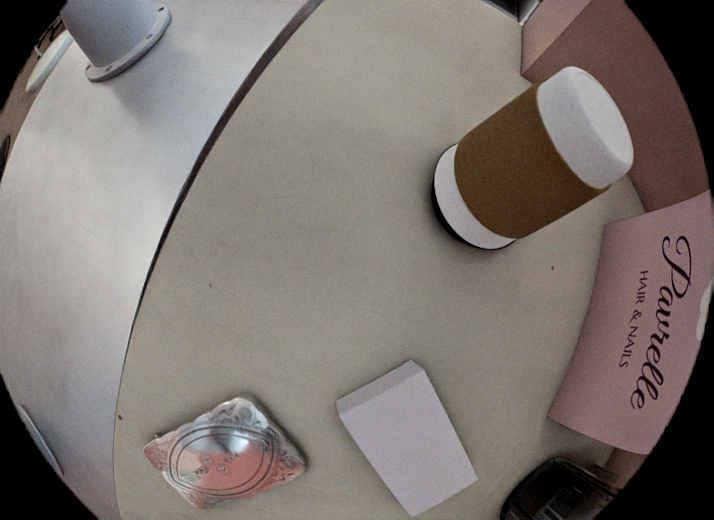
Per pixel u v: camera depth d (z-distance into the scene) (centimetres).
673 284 8.7
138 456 12.5
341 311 15.4
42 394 14.4
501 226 12.2
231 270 15.1
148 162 19.4
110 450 15.2
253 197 15.7
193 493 11.9
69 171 18.4
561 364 16.2
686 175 10.8
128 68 20.4
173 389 13.7
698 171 8.0
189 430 12.7
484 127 11.2
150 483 12.1
